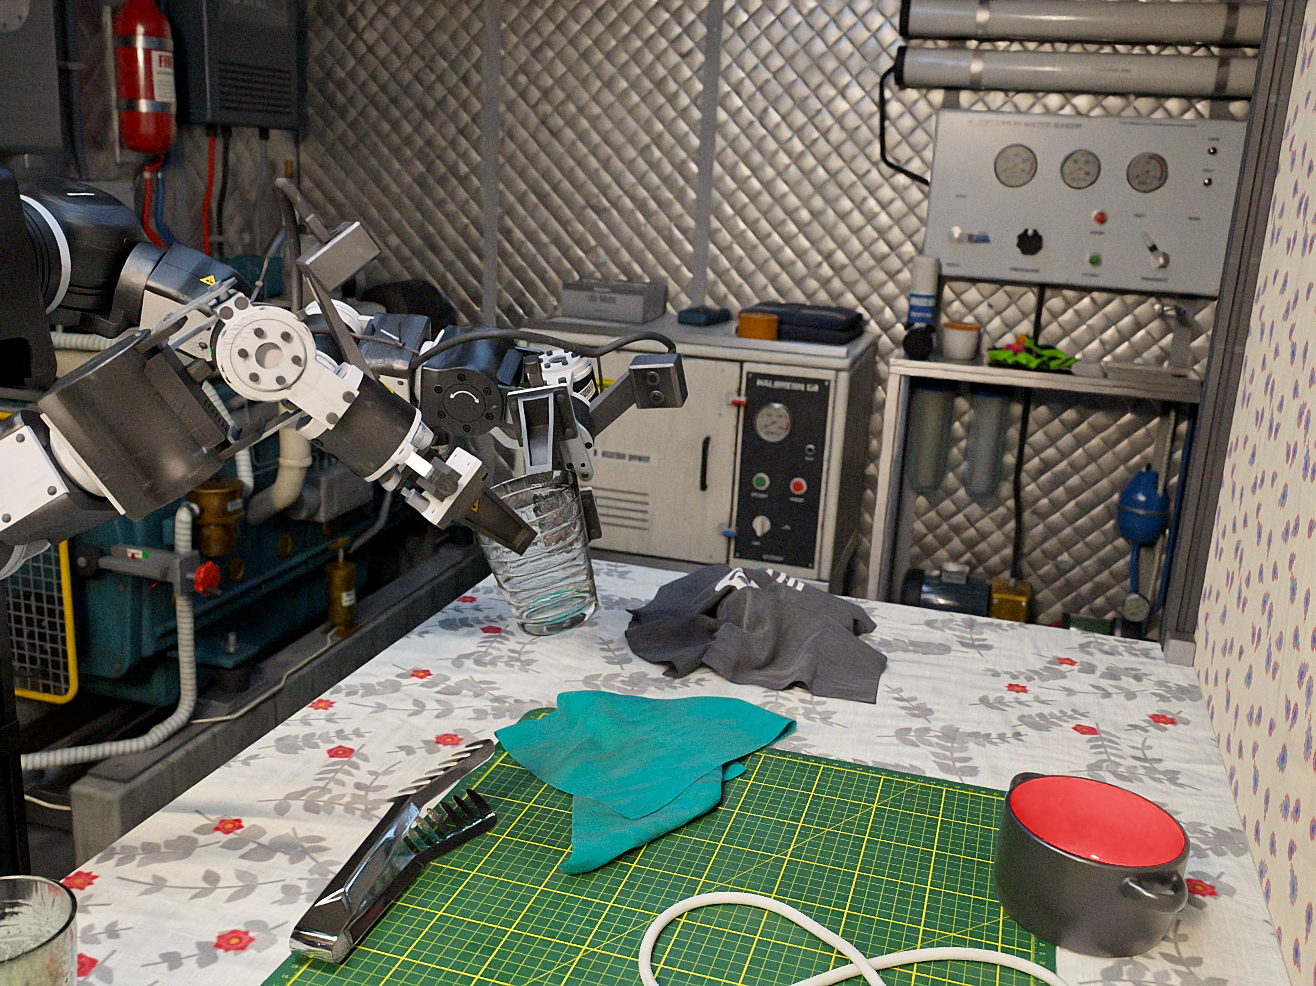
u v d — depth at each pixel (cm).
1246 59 280.4
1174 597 129.9
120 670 229.0
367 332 105.8
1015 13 290.3
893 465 331.0
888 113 314.0
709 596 134.2
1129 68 286.1
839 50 313.7
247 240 345.5
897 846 90.6
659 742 101.7
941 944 79.4
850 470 304.4
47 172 273.0
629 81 330.9
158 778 215.7
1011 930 81.2
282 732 103.5
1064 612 331.2
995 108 306.4
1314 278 96.3
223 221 334.6
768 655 120.6
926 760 104.7
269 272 299.3
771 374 284.5
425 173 354.0
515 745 102.2
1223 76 280.9
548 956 76.1
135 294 100.4
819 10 312.9
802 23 314.8
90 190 102.3
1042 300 311.1
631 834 87.8
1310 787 78.9
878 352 329.0
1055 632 136.0
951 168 301.4
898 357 305.5
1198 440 125.6
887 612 139.4
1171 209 289.5
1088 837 88.6
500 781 96.9
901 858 89.0
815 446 285.5
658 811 93.1
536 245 349.5
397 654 120.6
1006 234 301.3
